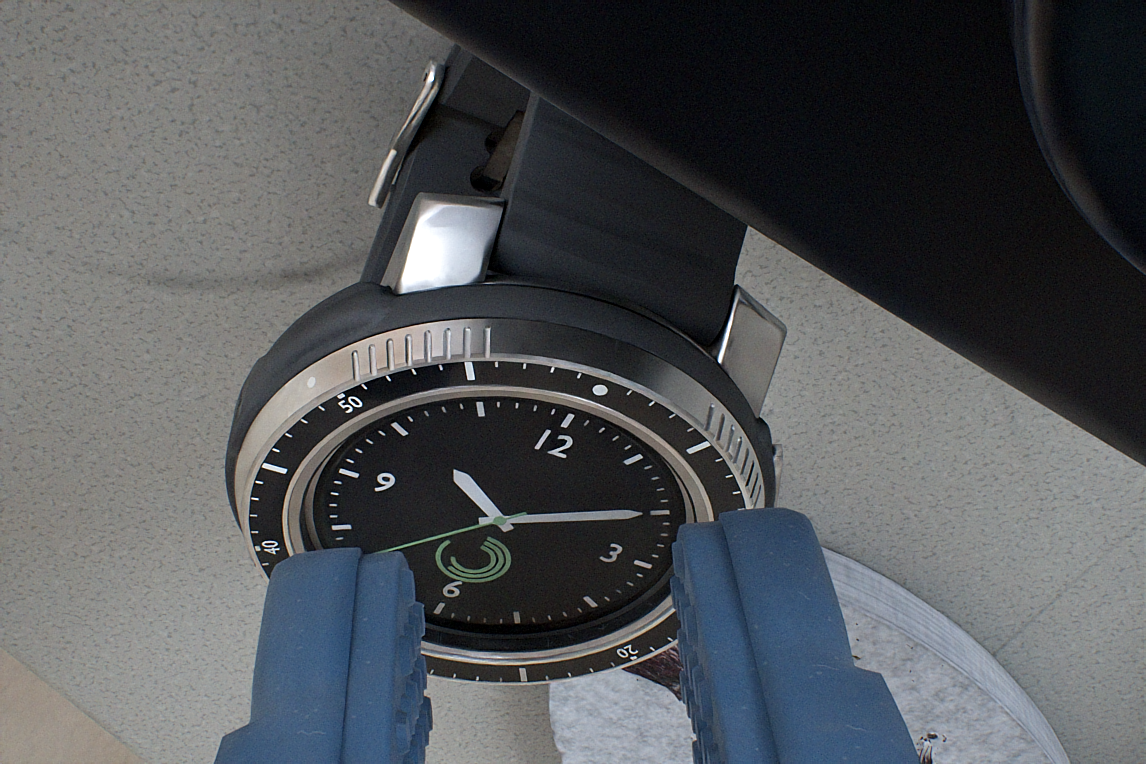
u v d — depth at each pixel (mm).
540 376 146
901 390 240
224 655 285
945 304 103
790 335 233
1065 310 103
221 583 272
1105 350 106
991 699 273
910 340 233
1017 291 102
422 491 159
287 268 226
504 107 198
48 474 255
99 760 750
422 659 143
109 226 222
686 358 151
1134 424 110
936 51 91
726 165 96
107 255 225
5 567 270
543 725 298
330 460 156
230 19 200
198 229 222
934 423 244
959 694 272
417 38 201
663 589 167
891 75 92
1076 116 66
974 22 89
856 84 92
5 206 220
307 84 206
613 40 91
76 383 242
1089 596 270
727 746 117
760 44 91
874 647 264
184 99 208
